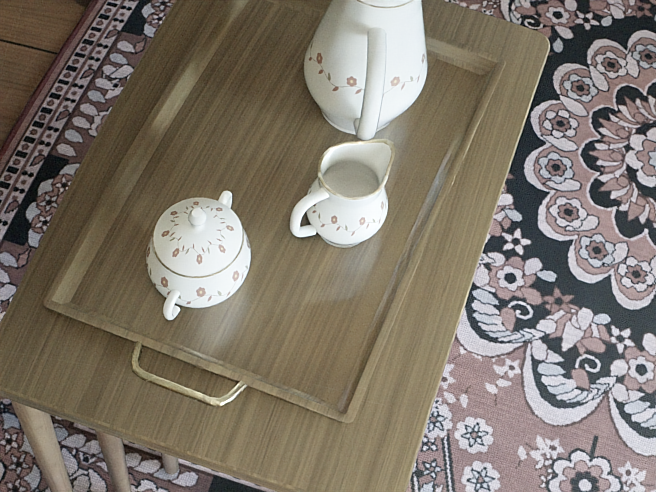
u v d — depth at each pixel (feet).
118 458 4.314
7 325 3.259
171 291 3.194
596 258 5.861
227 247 3.193
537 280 5.735
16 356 3.233
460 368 5.469
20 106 5.441
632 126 6.226
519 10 6.354
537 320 5.655
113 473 4.439
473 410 5.409
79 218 3.435
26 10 5.657
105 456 4.285
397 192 3.697
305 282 3.509
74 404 3.229
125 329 3.264
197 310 3.394
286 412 3.377
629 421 5.577
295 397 3.315
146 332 3.331
